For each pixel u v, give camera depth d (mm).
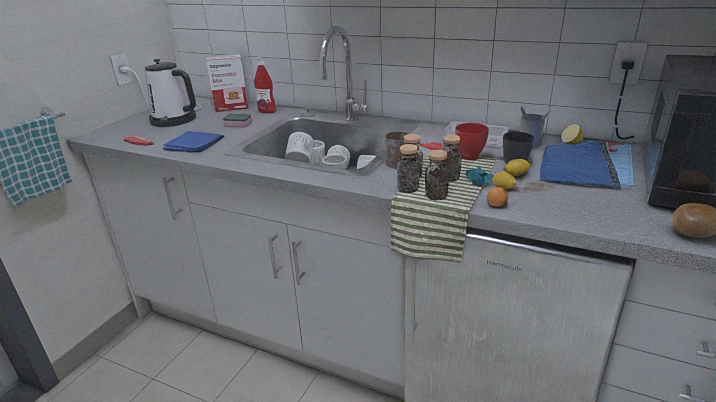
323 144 1869
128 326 2234
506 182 1280
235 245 1730
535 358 1326
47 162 1684
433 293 1379
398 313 1531
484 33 1587
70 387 1942
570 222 1152
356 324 1640
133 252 2040
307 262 1607
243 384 1909
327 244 1530
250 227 1652
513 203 1244
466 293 1328
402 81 1785
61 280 1903
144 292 2149
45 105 1732
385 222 1390
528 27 1523
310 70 1934
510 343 1340
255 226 1638
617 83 1487
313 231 1531
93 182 1935
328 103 1967
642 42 1409
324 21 1813
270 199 1550
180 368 1998
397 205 1285
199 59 2156
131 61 2020
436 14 1626
